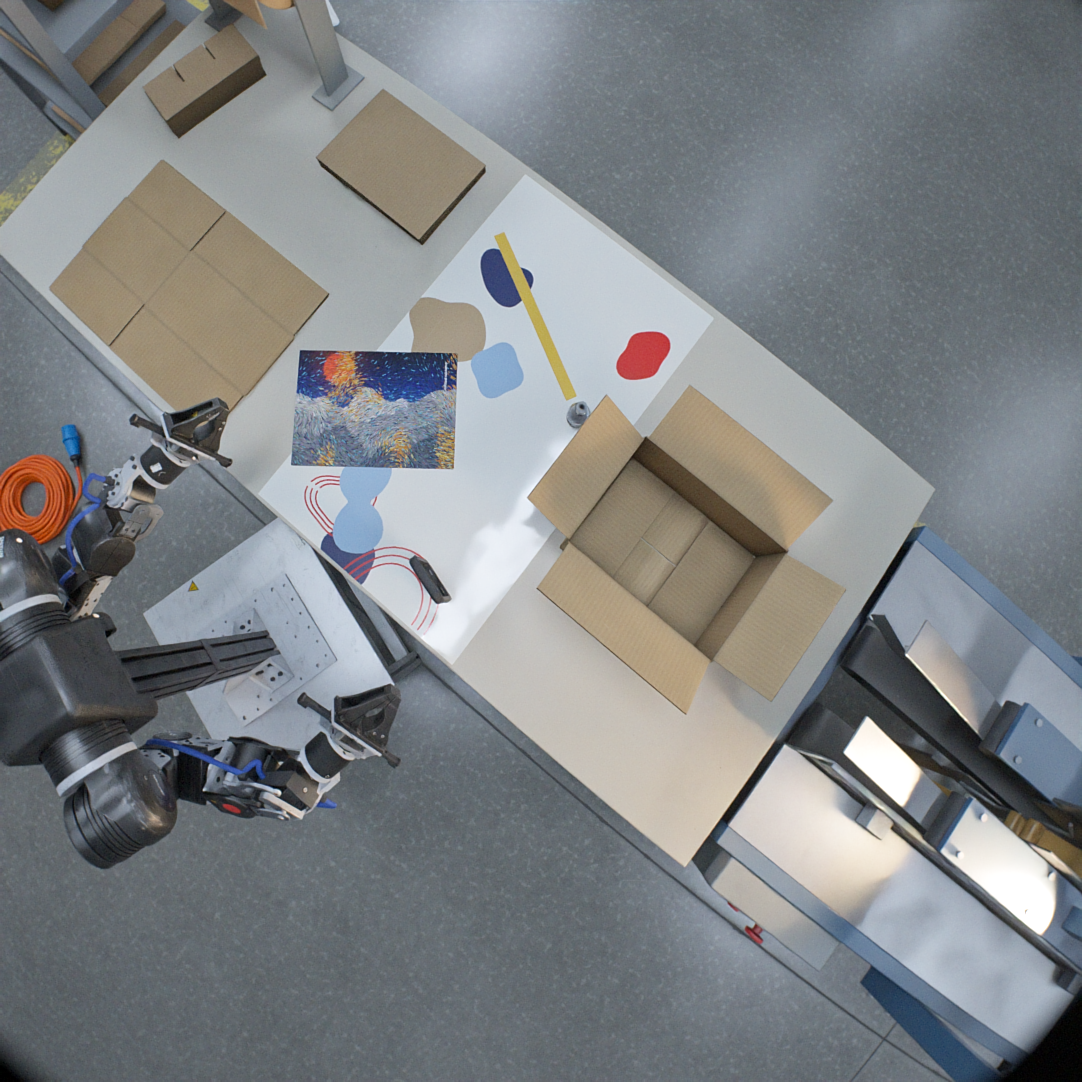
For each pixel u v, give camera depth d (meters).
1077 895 0.863
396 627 1.888
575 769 1.090
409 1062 1.701
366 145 1.232
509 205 1.243
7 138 2.141
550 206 1.243
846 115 2.151
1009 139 2.149
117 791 0.670
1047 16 2.254
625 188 2.099
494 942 1.757
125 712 0.740
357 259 1.226
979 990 1.026
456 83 2.159
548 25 2.198
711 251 2.067
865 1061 1.691
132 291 1.210
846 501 1.159
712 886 1.069
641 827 1.075
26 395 1.993
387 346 1.200
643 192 2.098
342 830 1.802
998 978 1.029
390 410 1.181
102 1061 1.680
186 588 1.437
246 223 1.238
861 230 2.083
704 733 1.099
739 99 2.155
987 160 2.133
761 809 1.083
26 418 1.981
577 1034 1.716
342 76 1.266
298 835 1.799
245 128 1.271
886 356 2.017
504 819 1.809
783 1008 1.723
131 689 0.774
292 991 1.730
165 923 1.755
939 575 1.143
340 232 1.235
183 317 1.201
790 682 1.111
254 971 1.738
